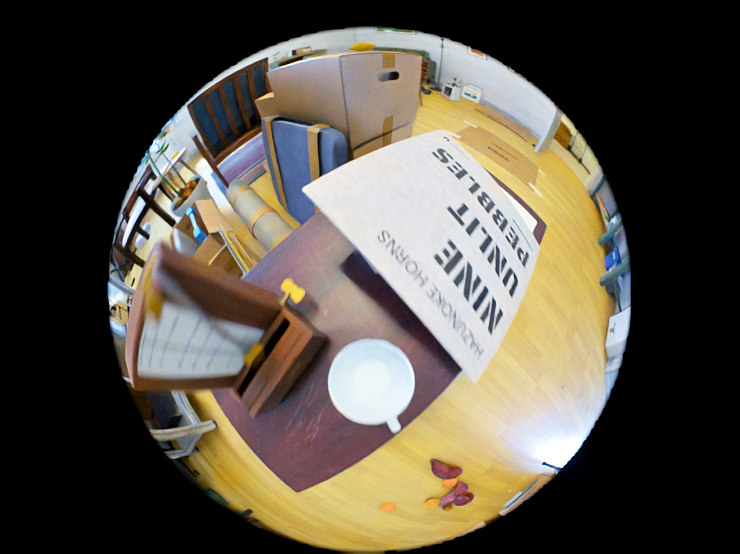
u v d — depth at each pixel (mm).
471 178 265
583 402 507
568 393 570
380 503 497
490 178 283
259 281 290
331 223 315
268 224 733
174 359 83
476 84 1266
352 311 271
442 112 1304
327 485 538
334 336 262
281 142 507
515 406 610
